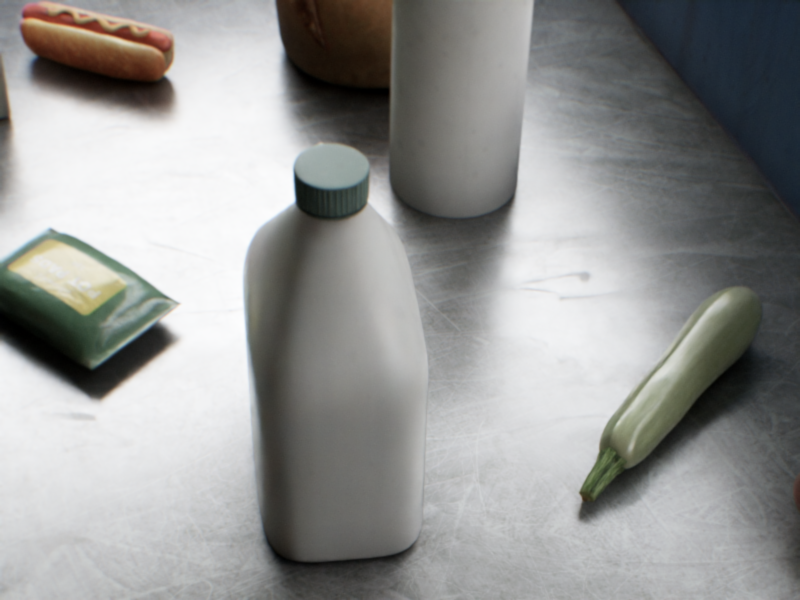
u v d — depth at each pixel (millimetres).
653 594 1249
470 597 1236
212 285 1431
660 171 1570
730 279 1479
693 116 1629
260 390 1133
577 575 1256
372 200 1516
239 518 1270
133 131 1558
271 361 1119
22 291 1353
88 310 1345
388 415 1139
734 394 1388
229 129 1569
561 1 1742
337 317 1109
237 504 1278
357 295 1110
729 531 1293
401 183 1504
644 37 1710
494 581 1247
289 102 1601
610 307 1446
